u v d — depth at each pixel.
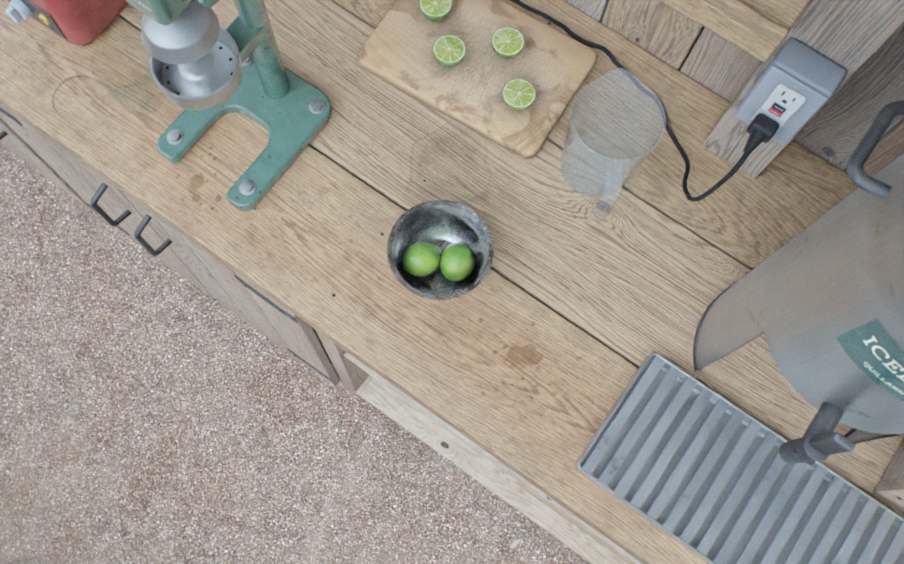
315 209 1.170
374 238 1.160
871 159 1.150
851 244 0.717
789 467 1.079
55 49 1.233
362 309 1.132
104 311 2.060
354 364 1.691
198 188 1.176
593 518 1.062
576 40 1.252
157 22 0.847
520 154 1.187
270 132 1.178
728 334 0.998
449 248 1.108
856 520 1.038
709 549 1.026
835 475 1.053
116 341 2.040
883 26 0.846
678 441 1.061
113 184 1.209
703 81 1.232
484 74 1.210
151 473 1.955
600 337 1.127
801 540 1.031
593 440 1.061
